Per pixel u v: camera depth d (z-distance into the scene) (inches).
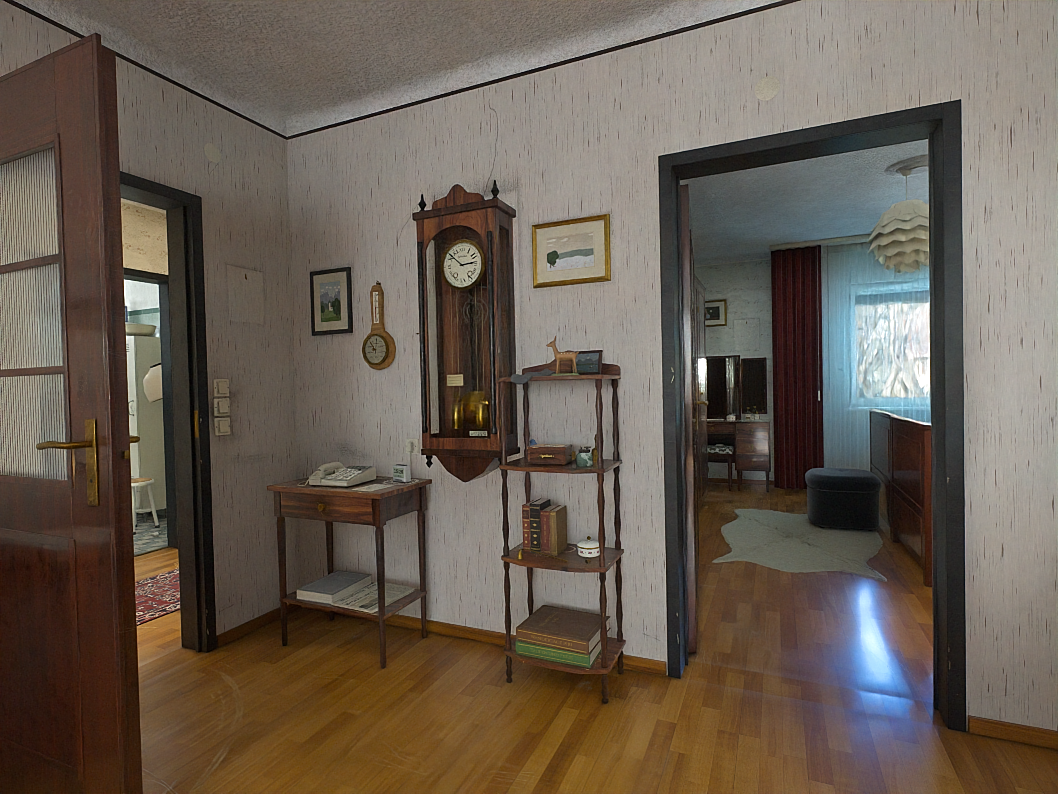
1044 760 66.54
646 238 87.44
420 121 103.80
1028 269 68.62
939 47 71.63
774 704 79.33
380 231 108.19
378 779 65.94
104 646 53.39
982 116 70.04
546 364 93.04
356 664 93.71
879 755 68.10
